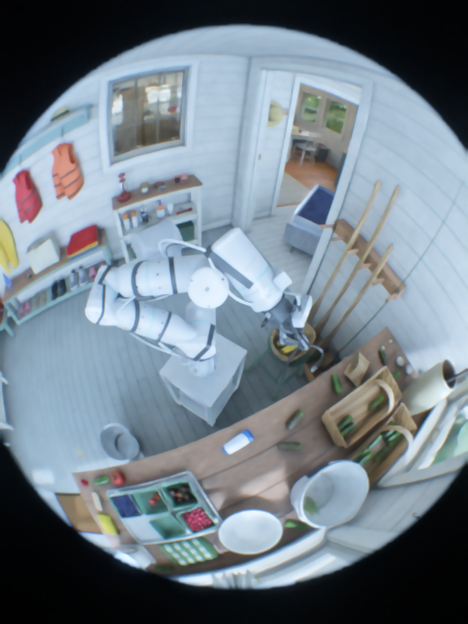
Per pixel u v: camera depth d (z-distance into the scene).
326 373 1.071
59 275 2.080
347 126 3.916
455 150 0.420
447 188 0.611
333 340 1.924
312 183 4.051
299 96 4.516
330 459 0.826
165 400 1.681
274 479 0.774
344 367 1.094
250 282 0.570
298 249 2.796
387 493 0.529
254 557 0.522
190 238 2.499
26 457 0.947
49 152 1.045
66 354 1.736
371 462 0.797
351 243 1.287
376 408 0.965
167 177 2.053
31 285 1.625
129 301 0.684
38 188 1.224
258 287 0.576
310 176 4.267
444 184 0.618
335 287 1.717
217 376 1.215
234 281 0.584
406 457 0.680
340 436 0.793
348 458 0.786
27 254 1.426
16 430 1.069
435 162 0.600
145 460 0.762
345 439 0.875
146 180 1.955
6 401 1.193
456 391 0.768
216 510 0.671
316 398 0.997
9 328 1.571
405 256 1.060
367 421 0.924
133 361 1.824
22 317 1.745
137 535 0.507
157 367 1.826
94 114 1.076
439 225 0.764
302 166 4.581
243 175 2.267
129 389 1.686
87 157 1.389
